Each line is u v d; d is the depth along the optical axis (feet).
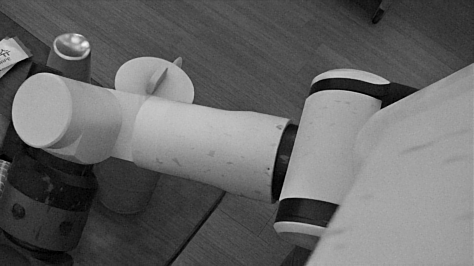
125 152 1.822
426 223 0.277
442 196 0.290
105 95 1.761
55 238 1.655
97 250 2.460
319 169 1.317
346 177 1.296
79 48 2.457
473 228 0.254
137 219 2.633
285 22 8.167
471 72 0.958
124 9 7.178
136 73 2.173
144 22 7.146
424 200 0.295
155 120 1.570
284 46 7.795
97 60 6.455
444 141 0.336
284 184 1.405
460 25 10.116
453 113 0.360
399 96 1.286
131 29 6.980
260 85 7.122
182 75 2.259
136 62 2.218
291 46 7.849
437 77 8.676
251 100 6.897
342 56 8.120
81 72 2.479
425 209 0.288
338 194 1.283
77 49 2.449
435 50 9.182
